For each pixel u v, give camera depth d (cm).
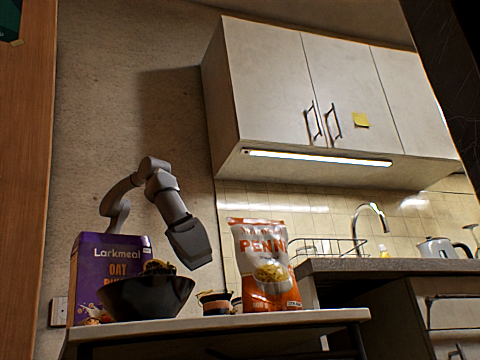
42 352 138.1
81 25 201.0
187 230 110.9
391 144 192.5
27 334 83.9
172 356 99.3
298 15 253.5
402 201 222.0
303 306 116.5
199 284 165.0
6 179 95.3
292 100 183.2
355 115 192.8
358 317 87.3
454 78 26.6
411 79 219.5
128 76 197.5
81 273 106.4
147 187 119.7
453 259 132.4
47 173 99.0
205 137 197.4
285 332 90.7
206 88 204.8
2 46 109.8
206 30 229.2
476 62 24.3
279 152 174.2
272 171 190.2
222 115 182.6
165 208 114.4
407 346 127.1
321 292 152.7
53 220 156.8
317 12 253.6
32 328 84.6
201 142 195.4
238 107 170.5
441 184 238.1
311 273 114.4
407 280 128.0
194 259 106.4
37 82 108.6
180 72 209.7
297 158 182.8
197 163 189.4
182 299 85.9
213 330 77.4
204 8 236.2
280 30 201.0
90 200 164.8
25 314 85.2
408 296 127.3
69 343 68.2
